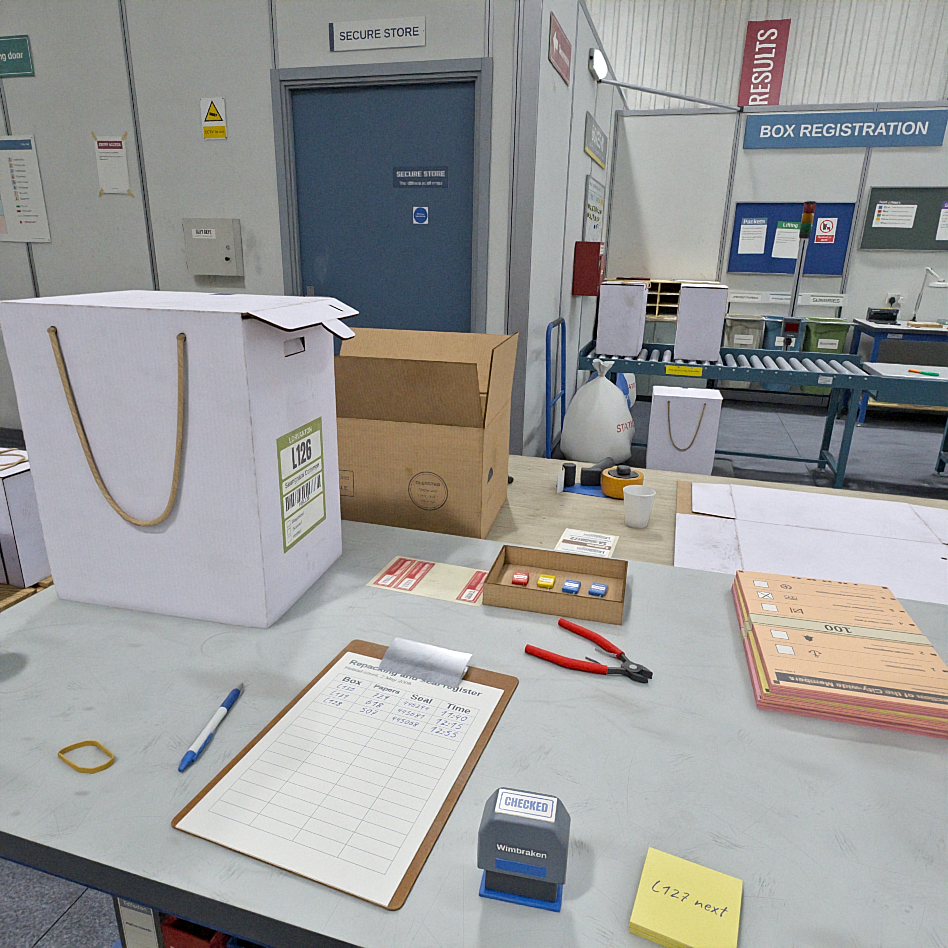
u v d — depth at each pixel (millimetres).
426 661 834
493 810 531
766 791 665
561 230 4156
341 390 1297
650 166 6104
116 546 934
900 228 5691
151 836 601
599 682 827
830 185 5757
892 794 665
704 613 989
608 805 645
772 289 6117
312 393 988
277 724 736
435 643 900
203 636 905
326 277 3766
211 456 856
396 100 3380
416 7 3195
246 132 3612
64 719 744
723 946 505
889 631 882
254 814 620
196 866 573
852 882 571
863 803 653
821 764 702
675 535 1439
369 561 1128
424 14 3194
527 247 3371
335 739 716
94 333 838
